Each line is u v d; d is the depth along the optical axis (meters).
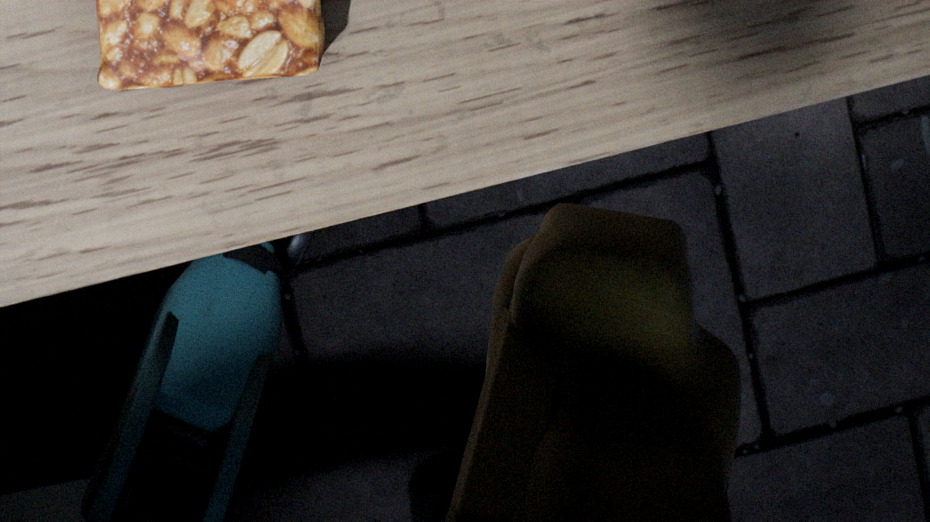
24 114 0.331
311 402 1.166
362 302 1.158
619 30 0.338
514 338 0.146
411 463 1.170
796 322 1.181
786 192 1.173
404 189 0.338
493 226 1.160
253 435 1.162
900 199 1.179
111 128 0.333
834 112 1.170
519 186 1.159
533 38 0.337
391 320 1.160
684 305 0.143
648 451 0.137
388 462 1.168
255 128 0.335
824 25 0.341
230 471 0.779
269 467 1.163
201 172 0.335
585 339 0.144
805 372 1.185
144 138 0.333
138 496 0.762
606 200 1.165
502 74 0.337
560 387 0.141
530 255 0.148
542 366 0.143
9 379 1.144
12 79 0.331
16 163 0.332
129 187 0.334
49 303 1.142
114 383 1.150
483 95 0.338
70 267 0.335
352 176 0.337
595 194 1.167
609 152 0.341
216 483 0.773
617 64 0.339
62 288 0.335
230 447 0.787
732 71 0.341
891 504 1.198
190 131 0.334
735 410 0.144
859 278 1.185
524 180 1.159
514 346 0.145
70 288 0.335
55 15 0.330
